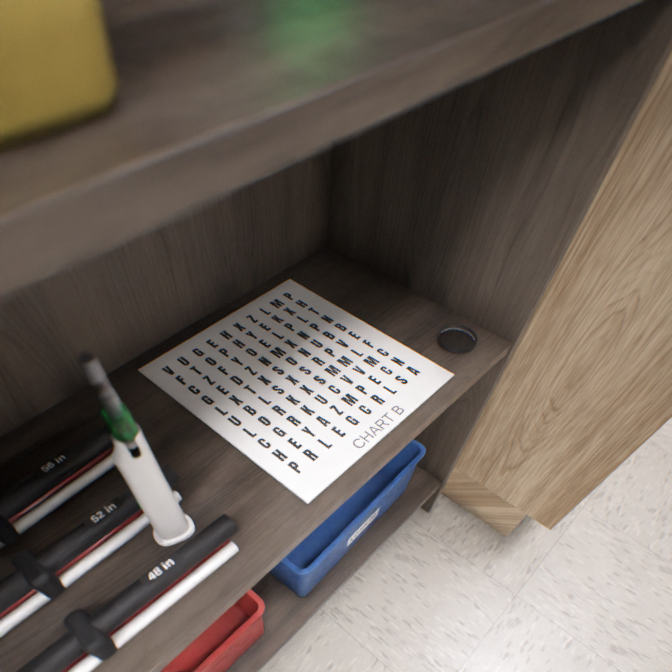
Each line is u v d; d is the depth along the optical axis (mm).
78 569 413
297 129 161
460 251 565
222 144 144
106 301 495
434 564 939
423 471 907
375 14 202
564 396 669
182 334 593
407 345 592
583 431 685
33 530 445
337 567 798
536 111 428
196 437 508
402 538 967
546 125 430
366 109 178
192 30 186
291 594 771
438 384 554
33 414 515
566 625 881
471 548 959
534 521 996
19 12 113
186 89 156
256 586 777
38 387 499
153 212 142
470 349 583
